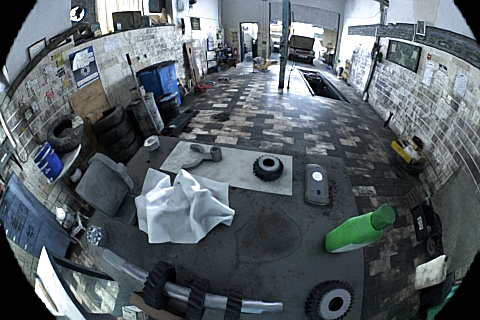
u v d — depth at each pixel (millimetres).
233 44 5837
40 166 371
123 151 1544
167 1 2033
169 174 340
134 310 254
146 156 389
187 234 228
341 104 2897
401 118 1836
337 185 303
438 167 823
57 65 500
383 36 1849
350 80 4289
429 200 832
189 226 242
